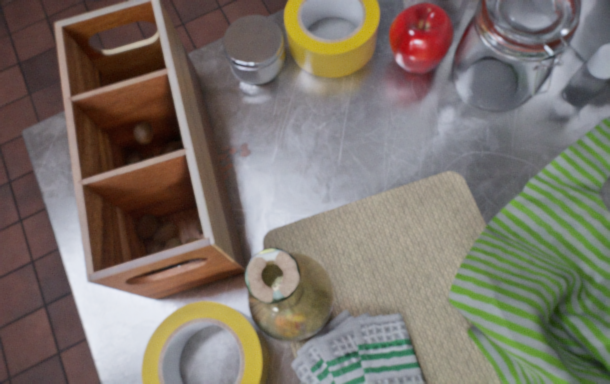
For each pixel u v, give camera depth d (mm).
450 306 483
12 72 1760
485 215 517
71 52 476
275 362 481
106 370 491
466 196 522
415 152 549
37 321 1431
